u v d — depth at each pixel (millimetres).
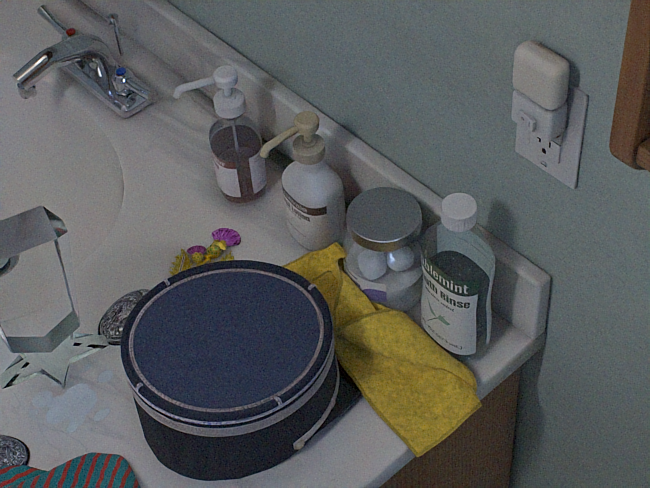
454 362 1281
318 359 1194
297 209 1374
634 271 1162
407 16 1205
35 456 1270
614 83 1038
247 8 1429
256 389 1173
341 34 1311
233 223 1449
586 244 1195
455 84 1208
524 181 1213
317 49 1365
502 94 1161
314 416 1235
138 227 1453
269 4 1387
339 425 1273
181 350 1202
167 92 1591
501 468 1518
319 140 1333
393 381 1299
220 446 1185
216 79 1351
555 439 1456
